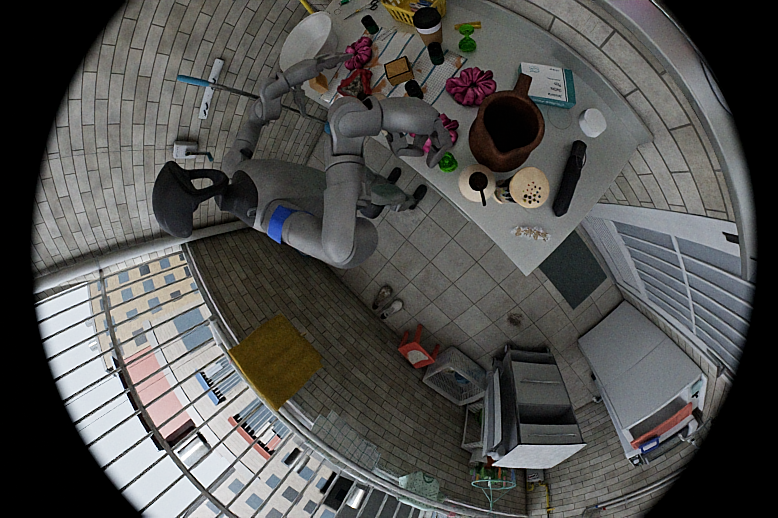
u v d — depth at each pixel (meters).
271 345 0.602
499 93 0.198
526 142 0.269
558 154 0.302
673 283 0.267
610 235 0.631
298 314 1.249
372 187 0.693
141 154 0.379
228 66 0.492
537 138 0.195
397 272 1.531
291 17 0.497
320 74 0.412
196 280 0.877
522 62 0.262
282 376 0.539
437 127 0.230
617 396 0.458
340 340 1.317
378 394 1.142
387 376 1.306
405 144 0.274
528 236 0.371
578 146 0.255
